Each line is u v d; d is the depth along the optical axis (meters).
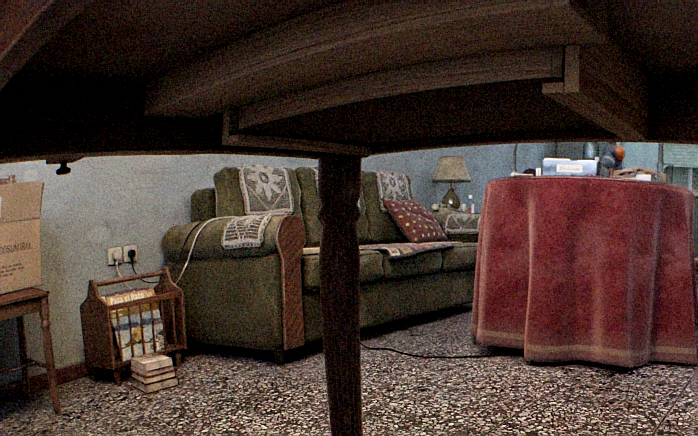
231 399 1.863
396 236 3.619
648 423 1.708
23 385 1.809
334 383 0.843
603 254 2.186
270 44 0.394
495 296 2.414
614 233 2.146
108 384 2.047
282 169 2.705
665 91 0.582
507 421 1.702
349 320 0.820
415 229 3.460
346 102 0.489
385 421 1.680
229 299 2.279
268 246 2.132
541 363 2.406
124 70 0.411
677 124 0.589
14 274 1.432
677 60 0.513
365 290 2.711
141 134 0.486
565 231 2.185
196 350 2.656
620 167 5.944
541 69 0.413
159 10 0.300
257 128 0.540
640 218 2.168
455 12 0.331
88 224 2.049
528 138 0.662
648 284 2.260
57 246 1.923
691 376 2.266
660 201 2.200
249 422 1.643
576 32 0.355
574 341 2.356
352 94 0.485
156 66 0.427
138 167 2.220
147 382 1.912
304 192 2.887
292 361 2.402
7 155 0.347
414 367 2.308
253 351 2.607
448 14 0.333
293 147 0.636
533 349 2.318
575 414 1.776
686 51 0.479
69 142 0.408
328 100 0.496
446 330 3.106
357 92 0.482
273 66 0.400
